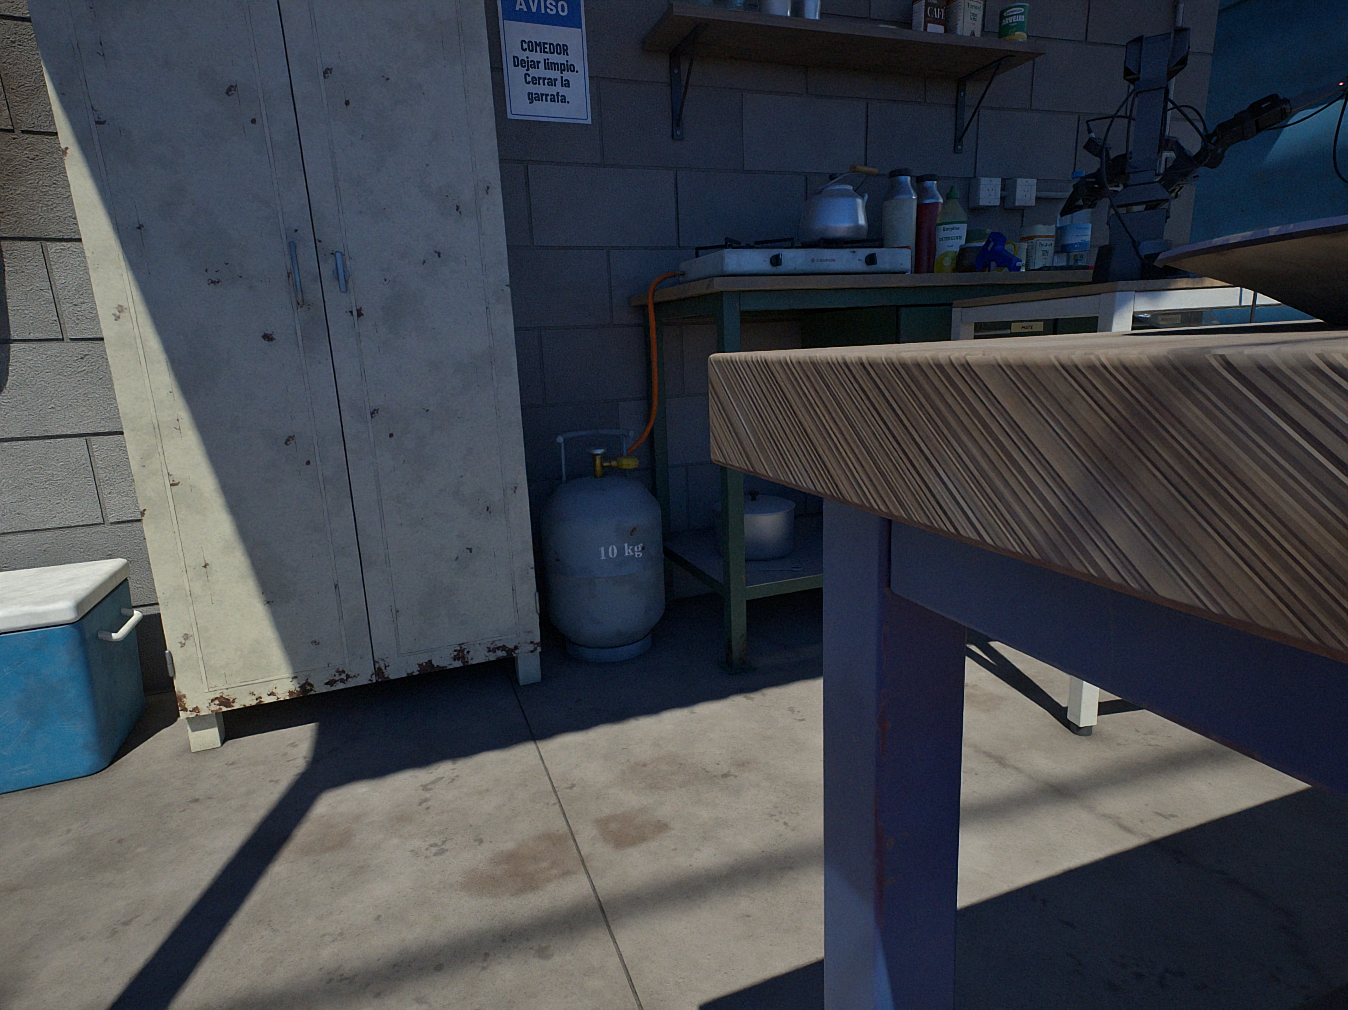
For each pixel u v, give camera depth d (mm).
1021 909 1003
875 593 267
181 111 1284
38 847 1233
